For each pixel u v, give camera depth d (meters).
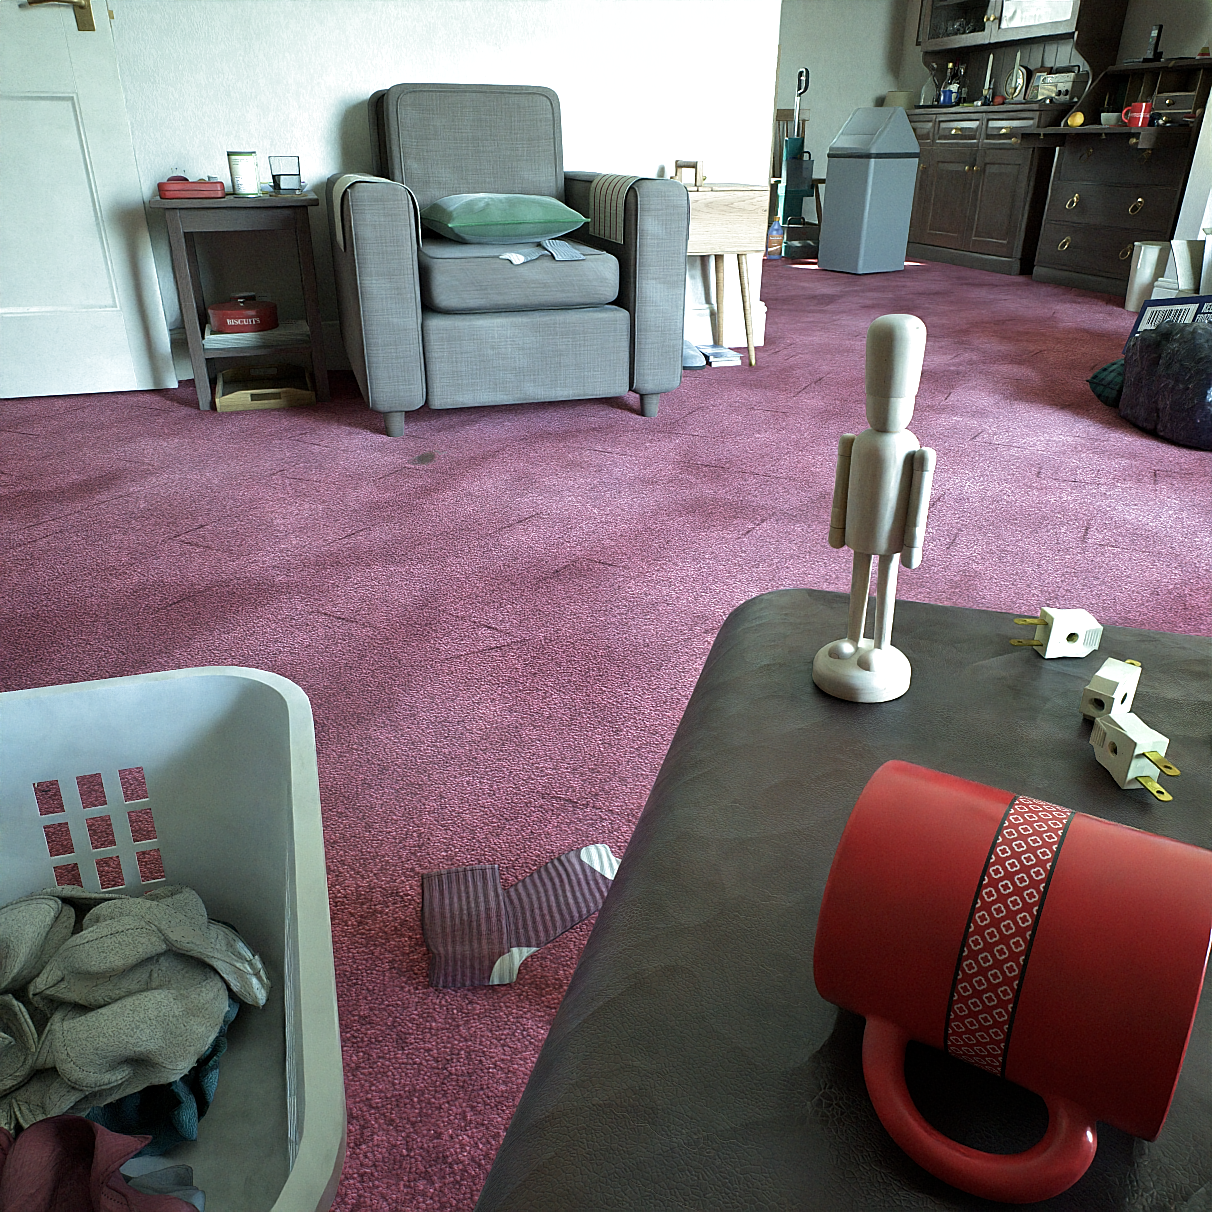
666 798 0.445
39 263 2.718
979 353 3.493
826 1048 0.305
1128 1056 0.241
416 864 1.030
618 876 0.414
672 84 3.135
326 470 2.252
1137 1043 0.239
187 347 3.031
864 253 5.404
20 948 0.758
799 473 2.237
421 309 2.495
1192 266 2.792
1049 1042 0.252
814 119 6.900
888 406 0.444
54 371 2.832
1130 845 0.265
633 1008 0.325
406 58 2.889
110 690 0.830
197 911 0.850
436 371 2.415
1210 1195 0.261
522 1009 0.859
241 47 2.760
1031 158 5.237
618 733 1.258
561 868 1.018
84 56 2.542
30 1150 0.601
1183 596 1.637
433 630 1.521
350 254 2.258
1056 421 2.652
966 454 2.374
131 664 1.421
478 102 2.699
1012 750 0.451
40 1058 0.703
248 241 2.973
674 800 0.437
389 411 2.431
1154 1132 0.247
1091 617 0.526
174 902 0.842
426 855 1.043
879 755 0.450
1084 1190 0.262
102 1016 0.710
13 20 2.469
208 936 0.831
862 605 0.500
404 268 2.275
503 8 2.907
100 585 1.672
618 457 2.347
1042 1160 0.252
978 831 0.274
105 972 0.732
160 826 0.877
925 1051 0.303
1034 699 0.492
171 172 2.839
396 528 1.918
